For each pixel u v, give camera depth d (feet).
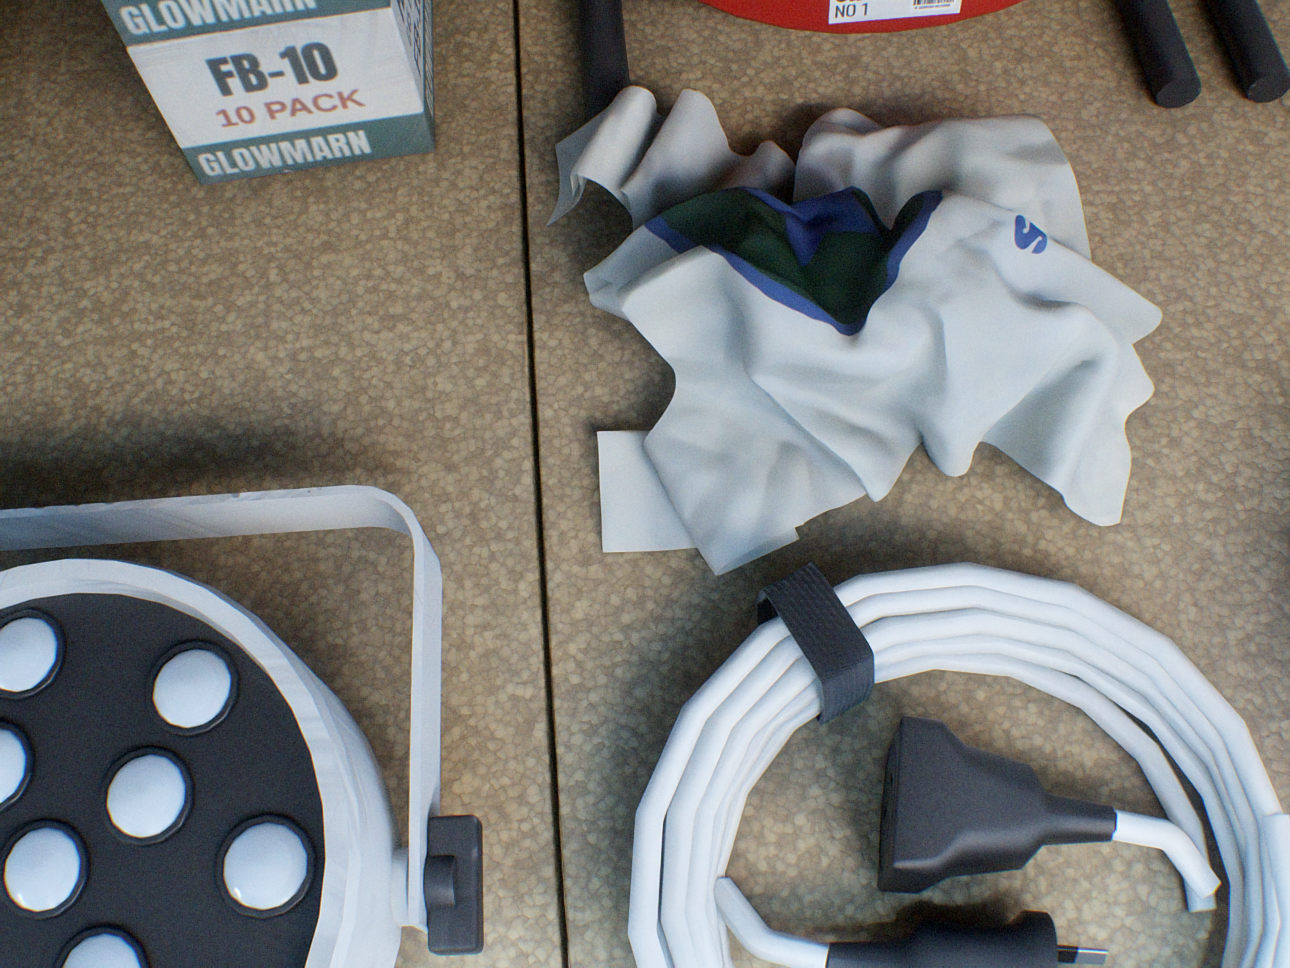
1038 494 1.474
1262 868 1.177
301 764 1.105
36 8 1.941
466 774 1.372
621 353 1.589
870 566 1.449
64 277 1.698
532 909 1.305
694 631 1.428
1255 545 1.429
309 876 1.055
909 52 1.779
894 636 1.319
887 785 1.294
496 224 1.687
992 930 1.172
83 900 1.060
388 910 1.130
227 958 1.034
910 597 1.315
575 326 1.611
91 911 1.056
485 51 1.825
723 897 1.254
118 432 1.585
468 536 1.494
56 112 1.835
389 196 1.719
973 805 1.193
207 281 1.678
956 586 1.320
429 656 1.263
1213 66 1.742
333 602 1.468
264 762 1.108
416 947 1.294
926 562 1.446
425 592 1.269
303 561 1.492
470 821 1.183
